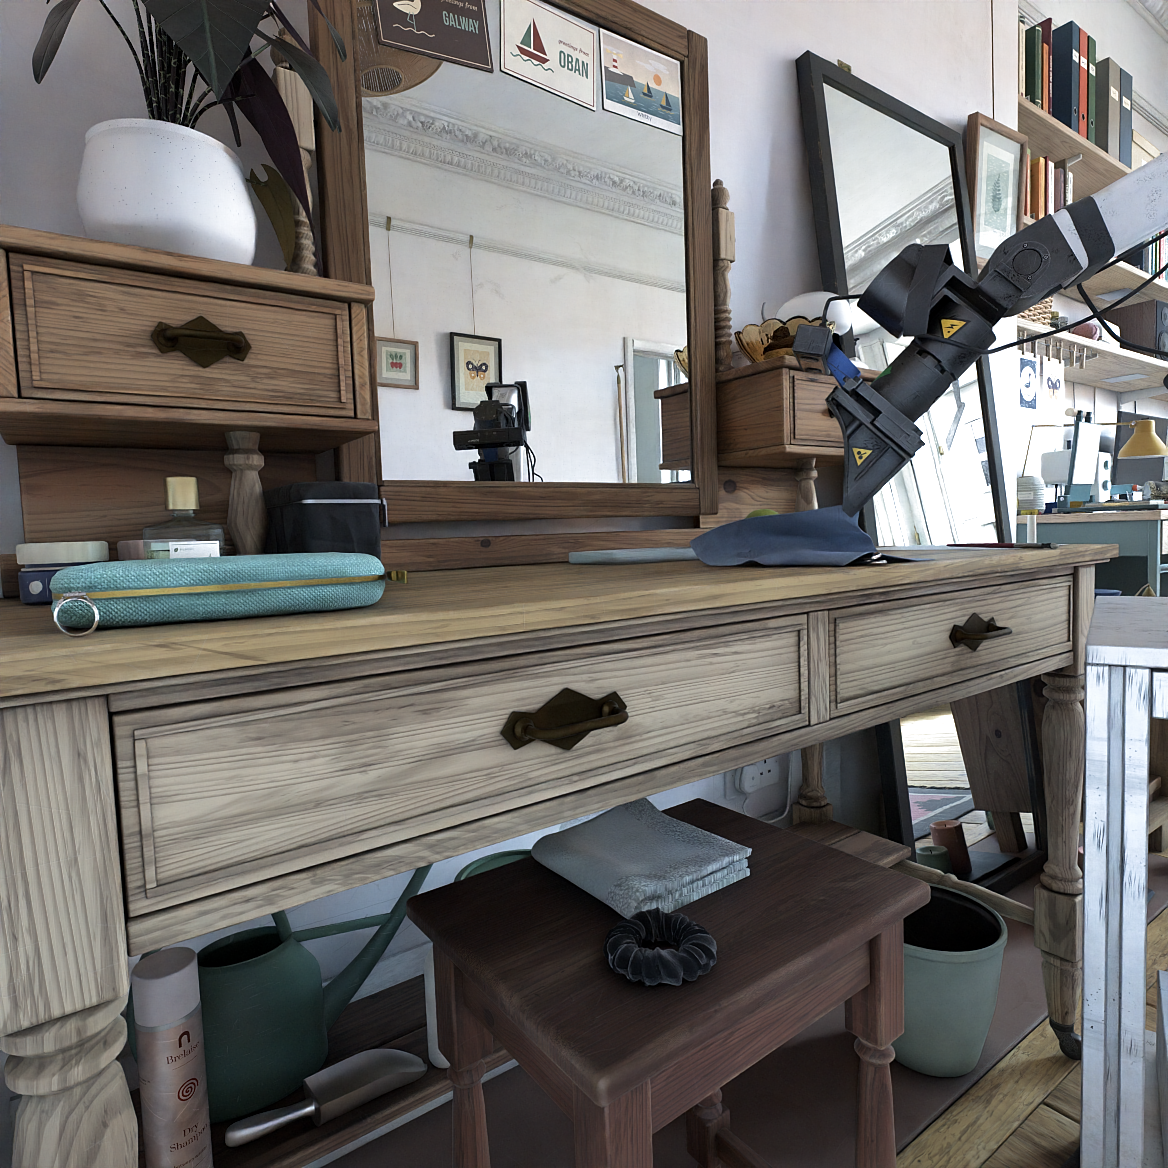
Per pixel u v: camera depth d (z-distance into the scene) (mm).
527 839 1090
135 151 604
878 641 713
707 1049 517
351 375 688
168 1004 601
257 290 638
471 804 459
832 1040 1090
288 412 657
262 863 388
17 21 716
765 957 541
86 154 619
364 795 422
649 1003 493
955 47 1696
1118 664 547
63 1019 340
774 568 710
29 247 539
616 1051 449
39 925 330
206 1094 633
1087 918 570
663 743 555
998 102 1818
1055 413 2120
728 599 553
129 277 584
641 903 597
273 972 729
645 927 559
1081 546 945
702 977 520
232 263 617
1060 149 2270
